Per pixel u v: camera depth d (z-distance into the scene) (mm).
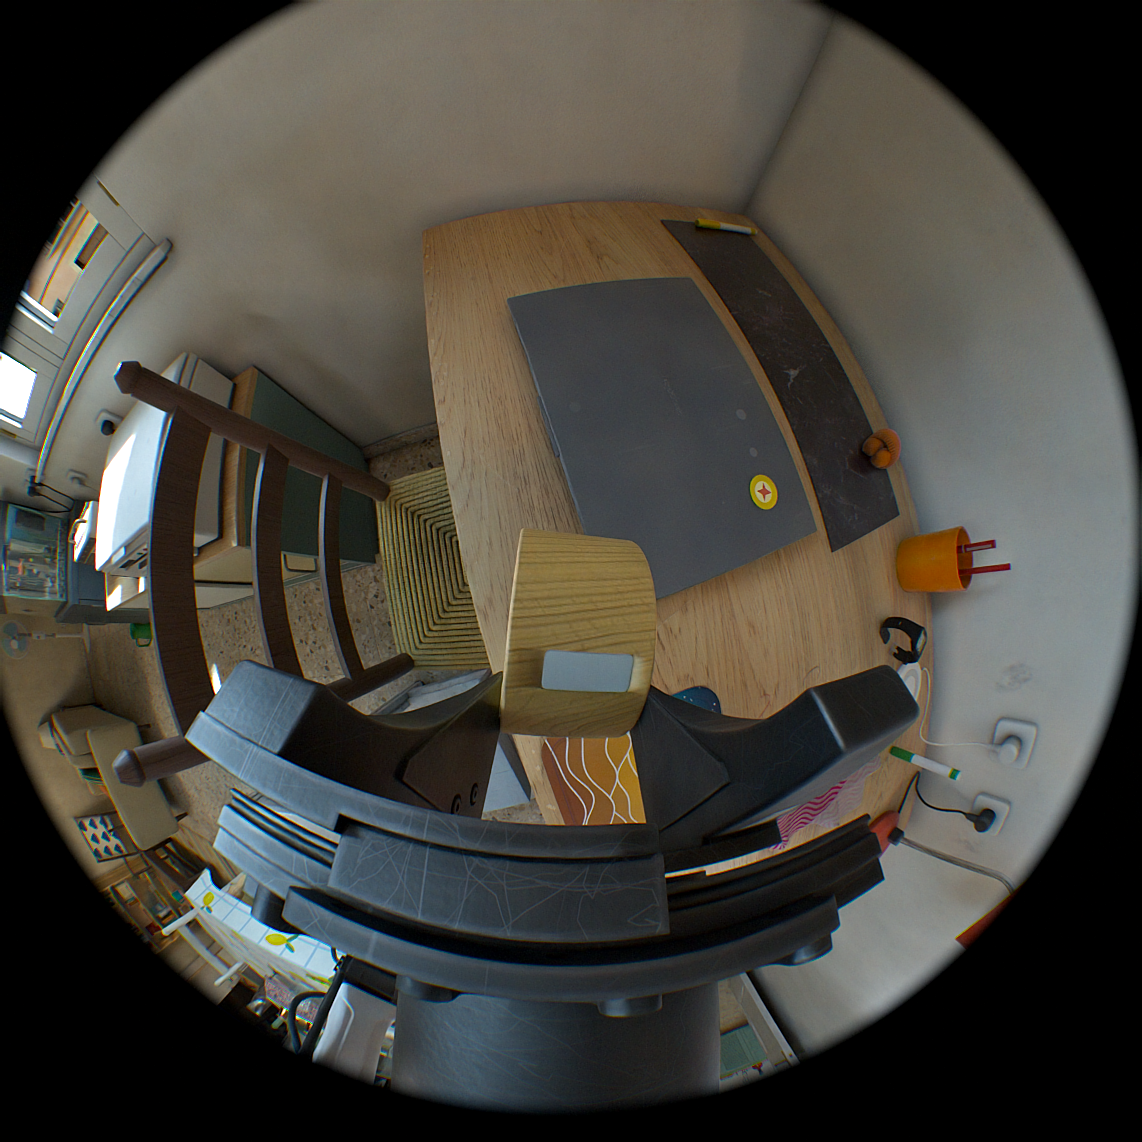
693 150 271
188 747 109
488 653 262
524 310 289
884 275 216
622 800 239
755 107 153
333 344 533
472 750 84
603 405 273
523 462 288
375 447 1002
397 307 517
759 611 272
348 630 407
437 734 62
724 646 266
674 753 69
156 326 205
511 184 328
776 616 271
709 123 210
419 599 553
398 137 190
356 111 122
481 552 275
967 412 176
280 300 362
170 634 140
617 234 349
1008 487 131
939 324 169
